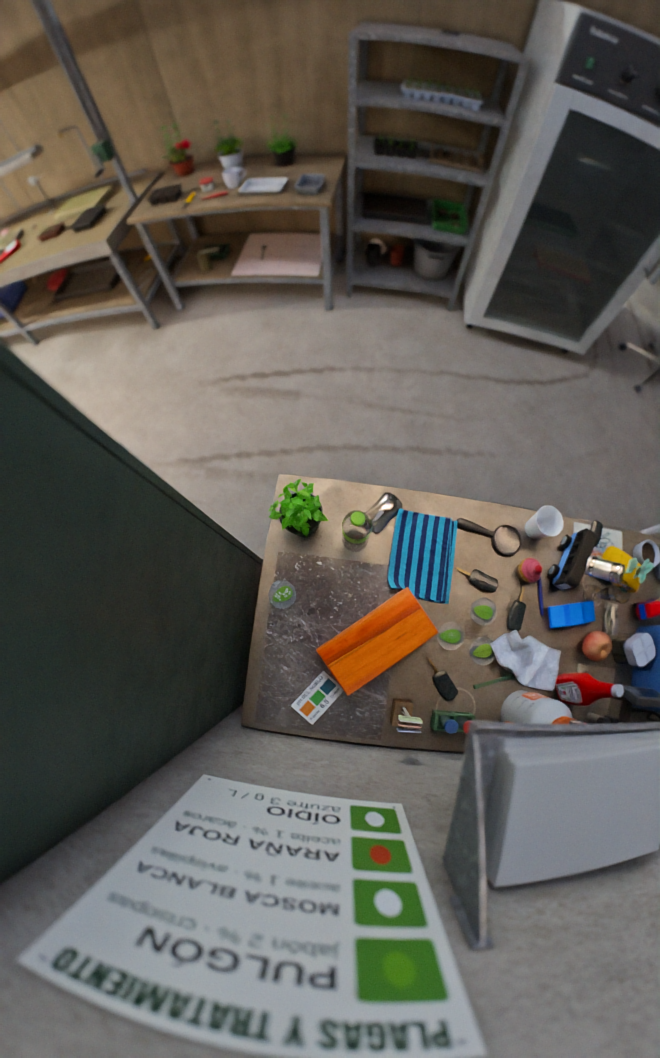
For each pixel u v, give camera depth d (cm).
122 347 206.6
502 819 35.1
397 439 194.9
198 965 19.0
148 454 194.9
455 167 115.4
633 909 24.7
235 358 203.1
